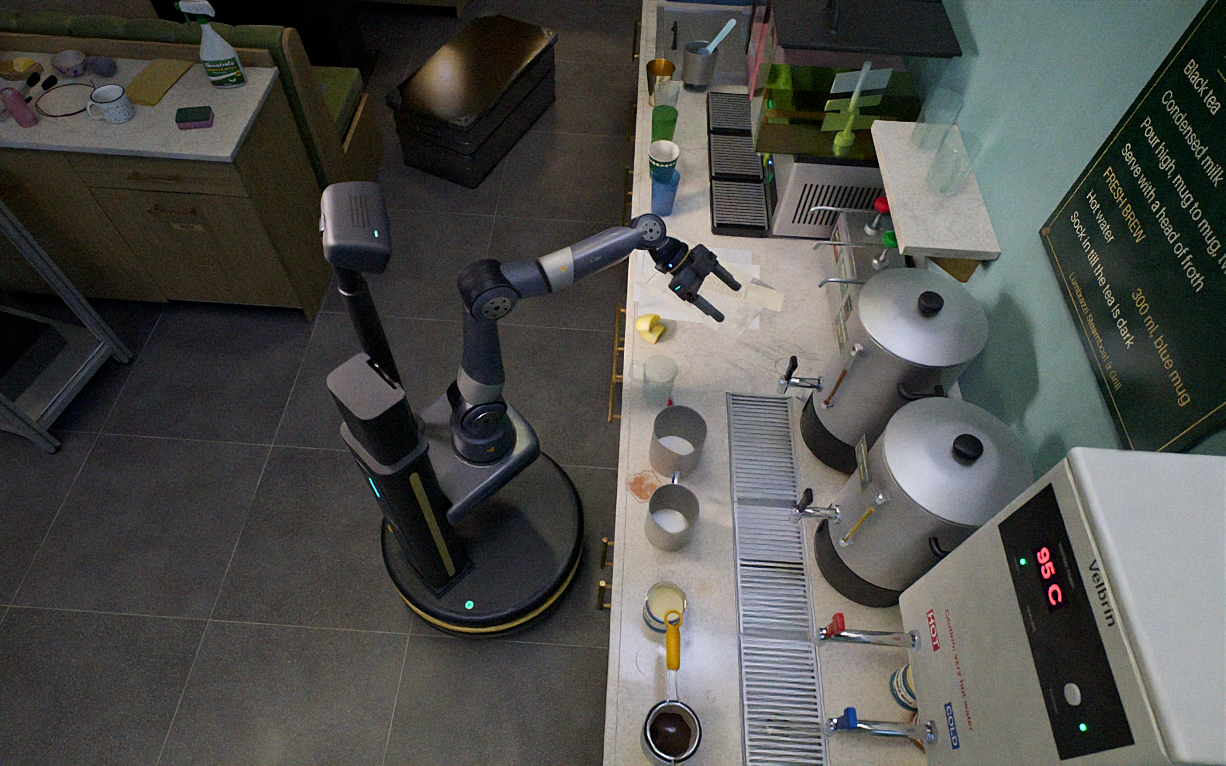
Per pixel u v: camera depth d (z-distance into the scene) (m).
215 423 2.583
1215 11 0.880
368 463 1.439
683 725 1.211
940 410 1.142
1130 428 0.973
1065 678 0.742
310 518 2.392
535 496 2.187
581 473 2.516
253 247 2.481
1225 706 0.617
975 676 0.916
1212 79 0.877
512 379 2.729
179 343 2.775
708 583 1.419
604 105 3.695
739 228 1.937
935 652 1.025
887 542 1.177
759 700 1.338
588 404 2.677
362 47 3.761
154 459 2.496
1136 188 0.993
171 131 2.195
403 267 3.031
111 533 2.342
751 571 1.477
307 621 2.205
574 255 1.411
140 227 2.434
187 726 2.033
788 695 1.345
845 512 1.269
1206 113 0.883
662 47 2.455
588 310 2.930
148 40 2.395
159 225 2.421
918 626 1.084
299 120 2.614
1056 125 1.228
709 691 1.306
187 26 2.382
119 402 2.620
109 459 2.491
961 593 0.965
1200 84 0.895
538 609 2.075
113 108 2.162
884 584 1.278
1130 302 0.989
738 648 1.350
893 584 1.269
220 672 2.115
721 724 1.276
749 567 1.440
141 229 2.442
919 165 1.507
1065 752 0.734
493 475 1.754
